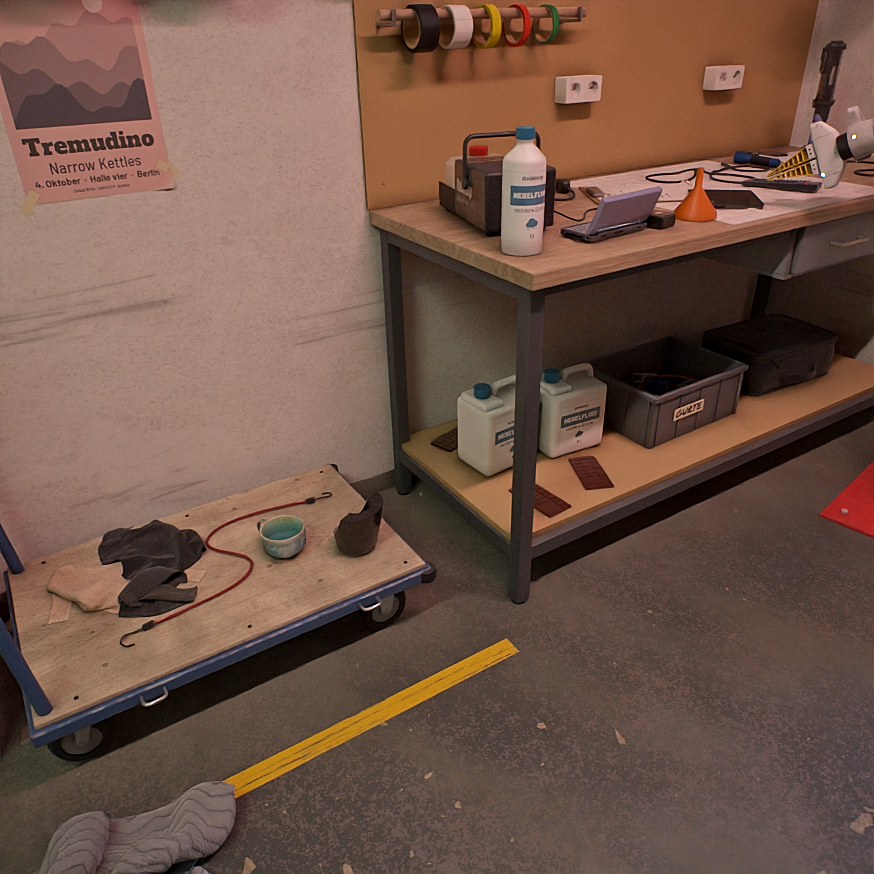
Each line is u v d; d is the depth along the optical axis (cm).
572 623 180.4
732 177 218.3
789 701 158.6
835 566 197.1
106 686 140.4
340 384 209.0
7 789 143.8
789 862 128.4
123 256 163.9
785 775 143.2
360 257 195.7
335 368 205.9
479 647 174.1
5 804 141.0
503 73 194.6
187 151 162.0
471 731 153.5
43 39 140.1
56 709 135.8
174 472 192.5
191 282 174.4
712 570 196.7
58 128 147.3
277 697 162.2
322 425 211.5
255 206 175.1
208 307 179.1
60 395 169.0
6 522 174.3
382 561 171.5
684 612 183.0
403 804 139.4
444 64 184.7
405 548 175.6
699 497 226.7
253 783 143.8
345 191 185.7
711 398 223.1
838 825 134.1
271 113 168.3
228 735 153.8
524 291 146.3
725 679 164.2
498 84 195.2
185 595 161.2
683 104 233.6
